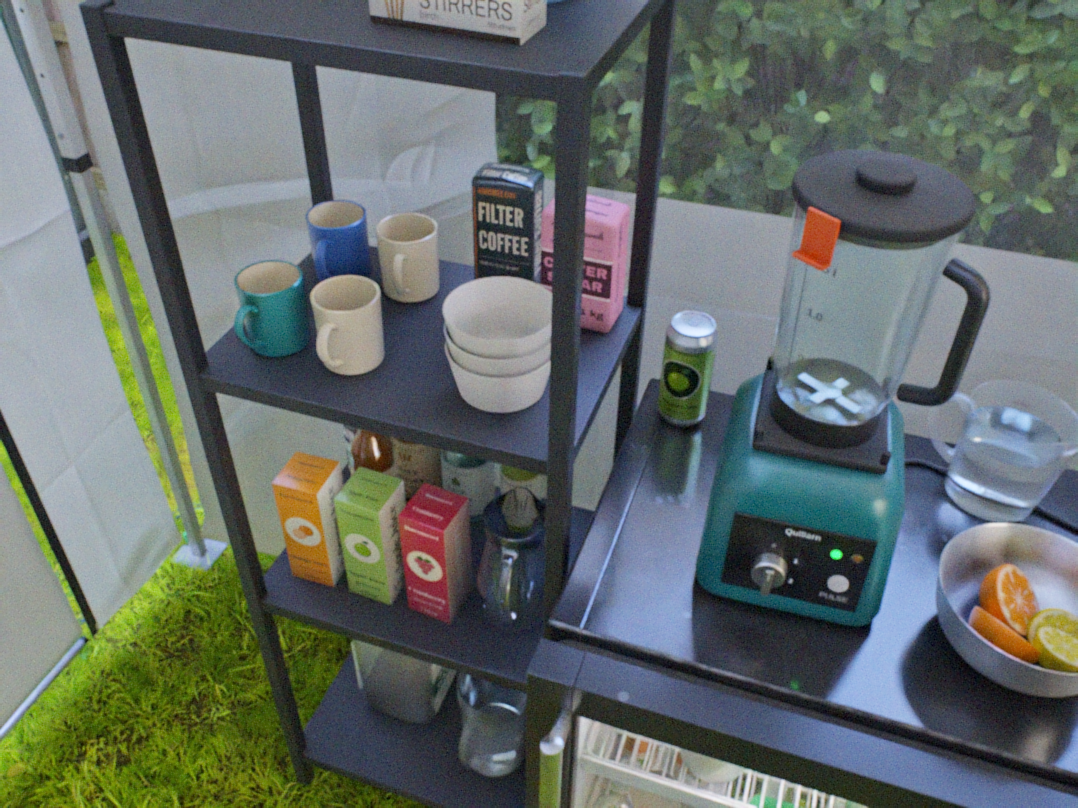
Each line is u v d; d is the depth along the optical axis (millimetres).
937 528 1132
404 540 1337
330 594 1452
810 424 938
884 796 900
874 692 956
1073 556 1006
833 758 905
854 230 781
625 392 1393
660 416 1284
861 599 982
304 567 1456
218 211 1624
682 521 1135
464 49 826
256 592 1425
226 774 1805
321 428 1873
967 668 980
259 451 1990
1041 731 925
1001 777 892
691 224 1346
